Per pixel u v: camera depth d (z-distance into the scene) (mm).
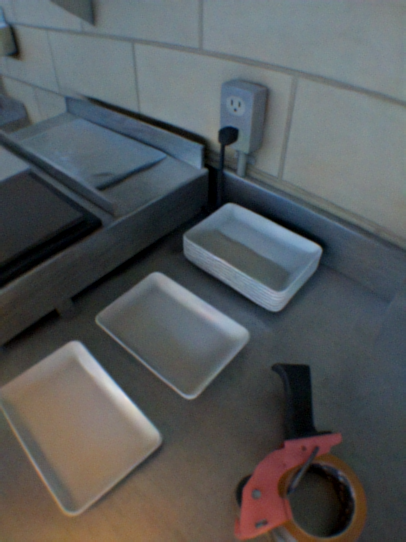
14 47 1069
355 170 536
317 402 467
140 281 600
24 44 1040
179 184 659
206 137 727
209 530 358
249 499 332
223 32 557
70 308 585
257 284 547
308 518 364
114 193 639
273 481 344
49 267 518
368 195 543
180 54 647
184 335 546
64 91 1024
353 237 581
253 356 523
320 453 362
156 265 661
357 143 509
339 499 369
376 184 522
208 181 766
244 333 530
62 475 394
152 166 708
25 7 921
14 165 700
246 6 502
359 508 326
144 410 463
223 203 771
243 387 487
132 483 395
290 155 608
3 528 354
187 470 407
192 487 392
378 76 433
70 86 985
